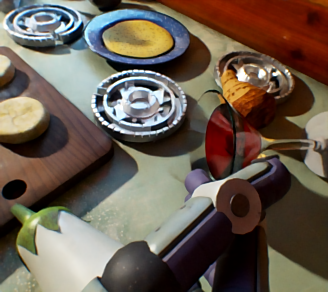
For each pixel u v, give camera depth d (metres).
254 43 0.449
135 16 0.462
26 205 0.220
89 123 0.286
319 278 0.223
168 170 0.279
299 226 0.252
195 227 0.065
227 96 0.317
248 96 0.292
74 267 0.156
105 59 0.397
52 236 0.175
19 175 0.237
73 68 0.375
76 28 0.412
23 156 0.251
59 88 0.345
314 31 0.375
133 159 0.284
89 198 0.250
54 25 0.416
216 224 0.067
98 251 0.164
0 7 0.434
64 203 0.244
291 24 0.390
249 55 0.423
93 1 0.471
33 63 0.373
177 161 0.288
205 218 0.067
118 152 0.288
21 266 0.207
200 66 0.409
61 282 0.153
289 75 0.389
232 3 0.434
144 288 0.055
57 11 0.449
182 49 0.400
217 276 0.073
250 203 0.073
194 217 0.067
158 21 0.459
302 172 0.295
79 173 0.247
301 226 0.253
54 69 0.369
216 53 0.438
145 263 0.058
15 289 0.197
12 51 0.356
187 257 0.061
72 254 0.163
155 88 0.364
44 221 0.183
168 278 0.057
